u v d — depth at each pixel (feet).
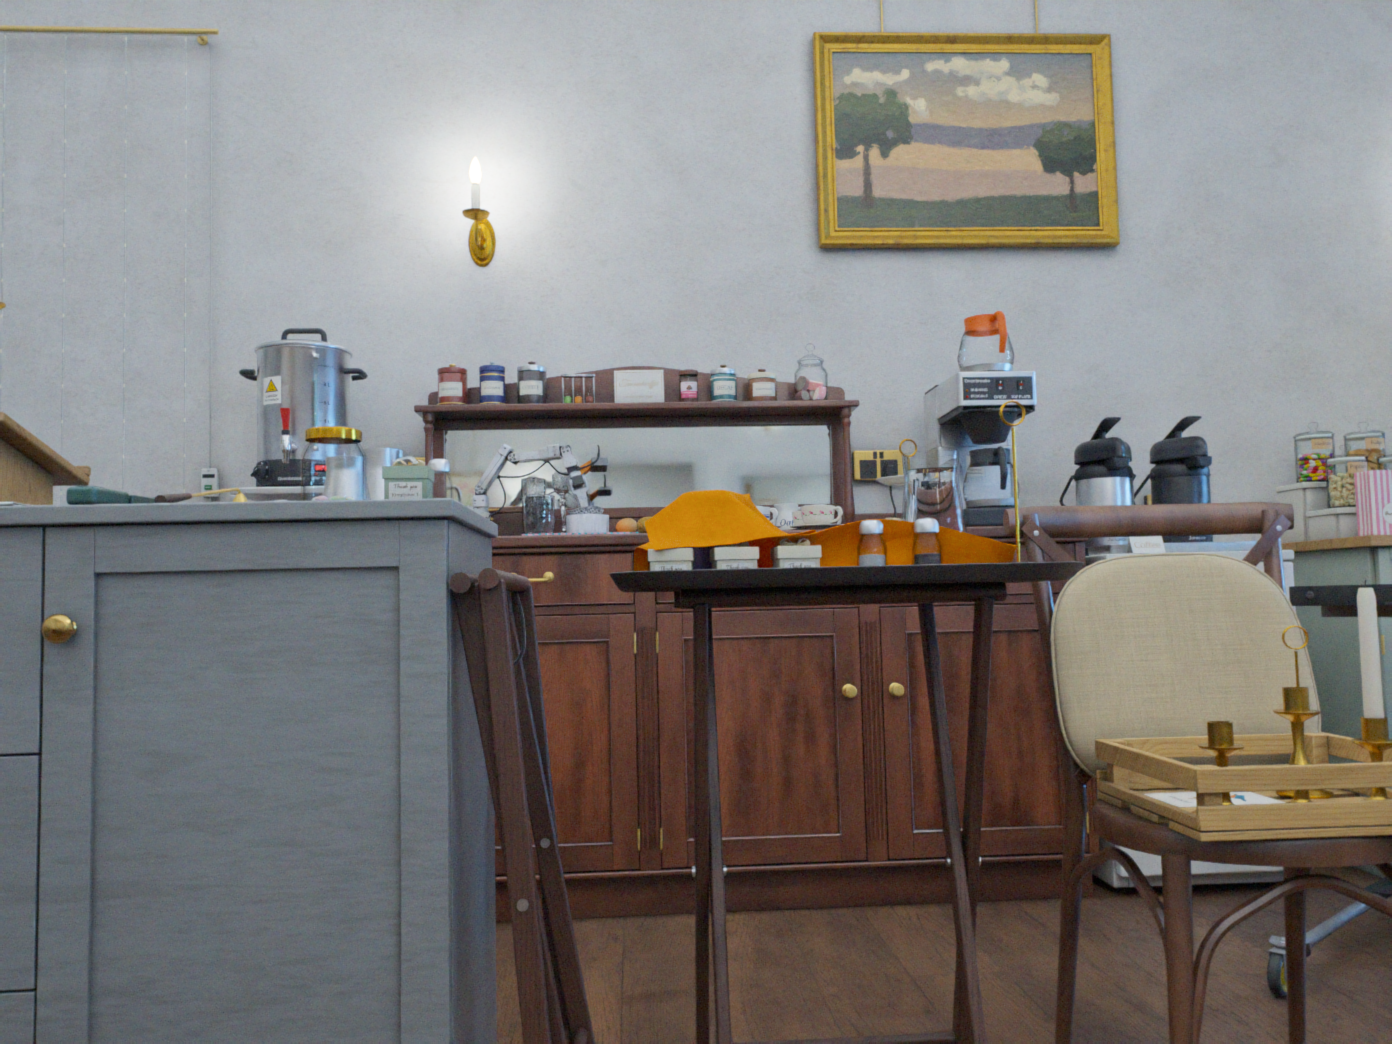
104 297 10.779
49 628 4.247
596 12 11.280
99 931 4.311
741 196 11.249
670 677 9.106
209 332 10.821
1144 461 11.333
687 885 9.101
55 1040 4.250
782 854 9.069
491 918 5.610
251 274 10.884
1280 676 5.665
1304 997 5.817
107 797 4.345
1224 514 6.098
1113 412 11.347
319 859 4.380
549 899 5.560
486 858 5.464
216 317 10.835
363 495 5.511
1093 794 9.255
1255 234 11.570
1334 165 11.676
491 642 4.495
